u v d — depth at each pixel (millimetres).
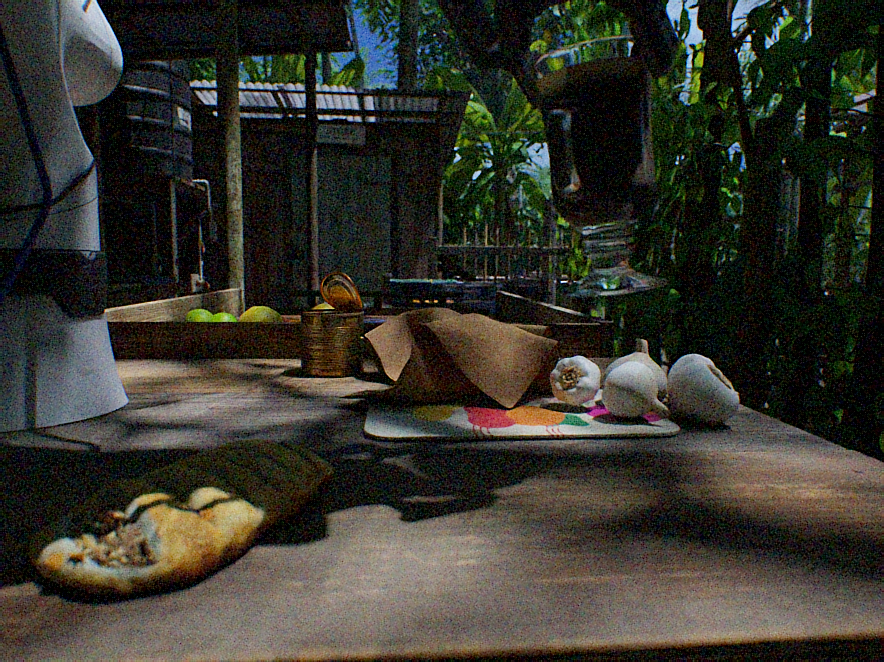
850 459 410
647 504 329
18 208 450
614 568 259
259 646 204
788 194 9161
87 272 496
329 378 683
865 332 1739
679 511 320
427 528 296
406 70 8221
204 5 3435
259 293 5705
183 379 668
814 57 2042
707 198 2779
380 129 5618
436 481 360
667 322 7701
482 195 8779
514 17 352
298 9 3512
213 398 574
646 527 300
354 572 253
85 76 530
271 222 5645
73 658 197
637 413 483
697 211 2804
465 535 289
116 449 417
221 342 815
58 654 199
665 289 2879
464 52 20132
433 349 544
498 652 206
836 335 1881
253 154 5566
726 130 2367
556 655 207
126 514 257
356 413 523
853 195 4680
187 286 4239
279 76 7683
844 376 2911
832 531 298
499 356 554
